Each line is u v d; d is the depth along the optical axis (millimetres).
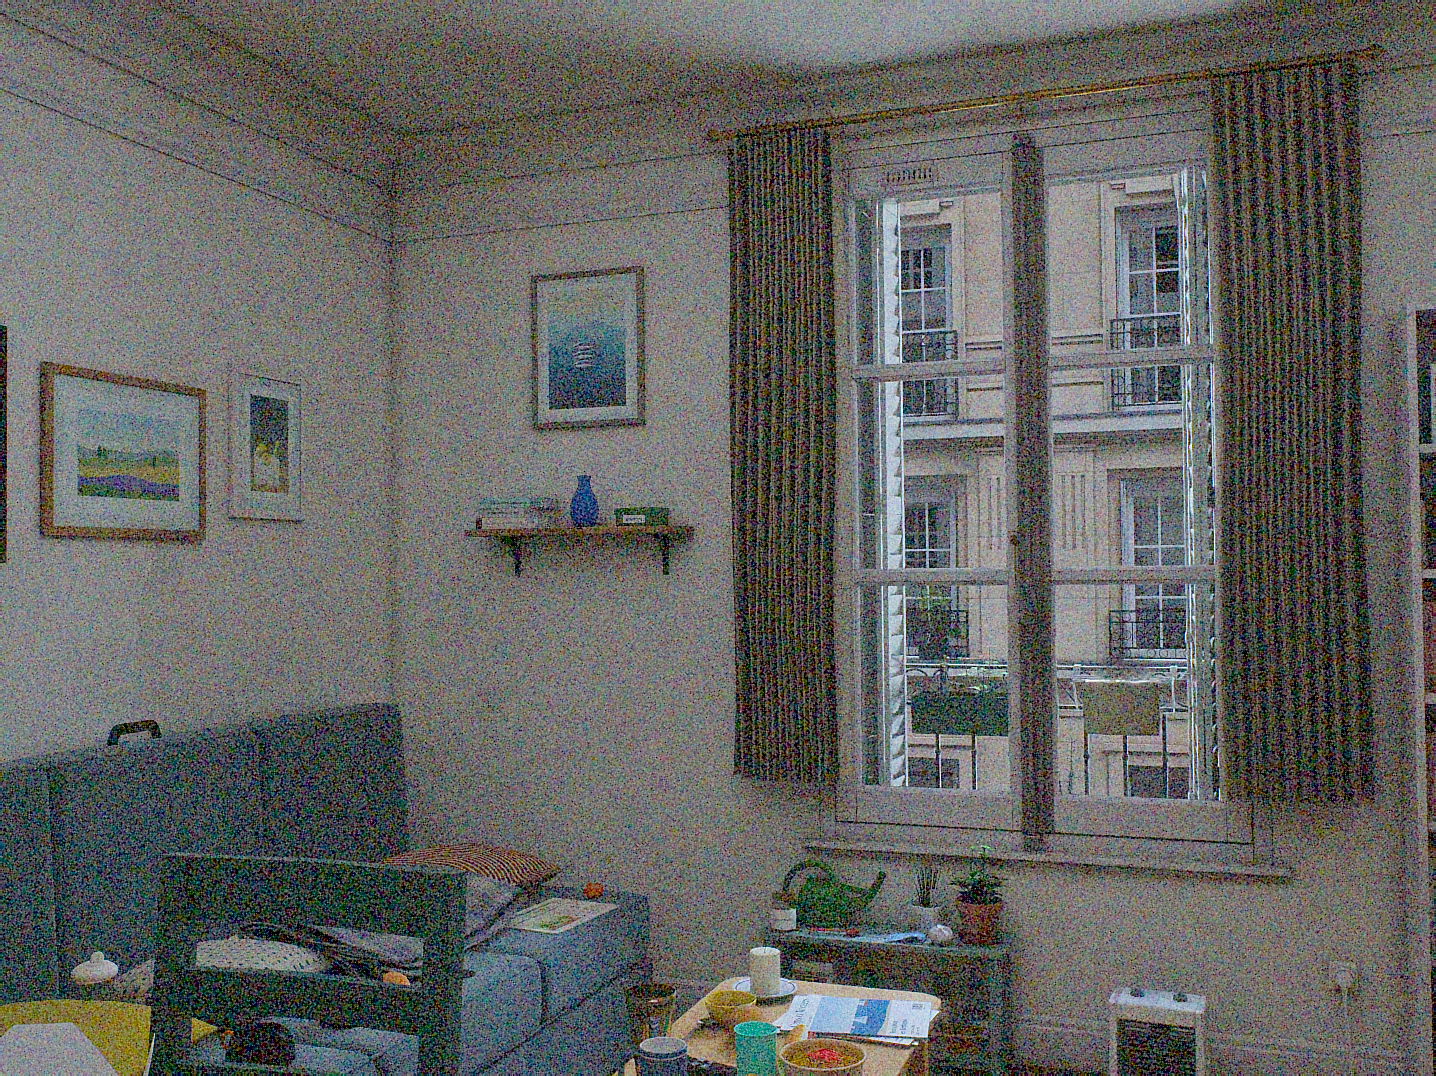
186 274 3381
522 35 3337
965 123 3626
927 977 3617
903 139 3683
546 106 3848
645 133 3899
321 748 3507
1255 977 3340
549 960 3054
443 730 4136
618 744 3936
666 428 3904
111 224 3152
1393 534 3255
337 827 3541
